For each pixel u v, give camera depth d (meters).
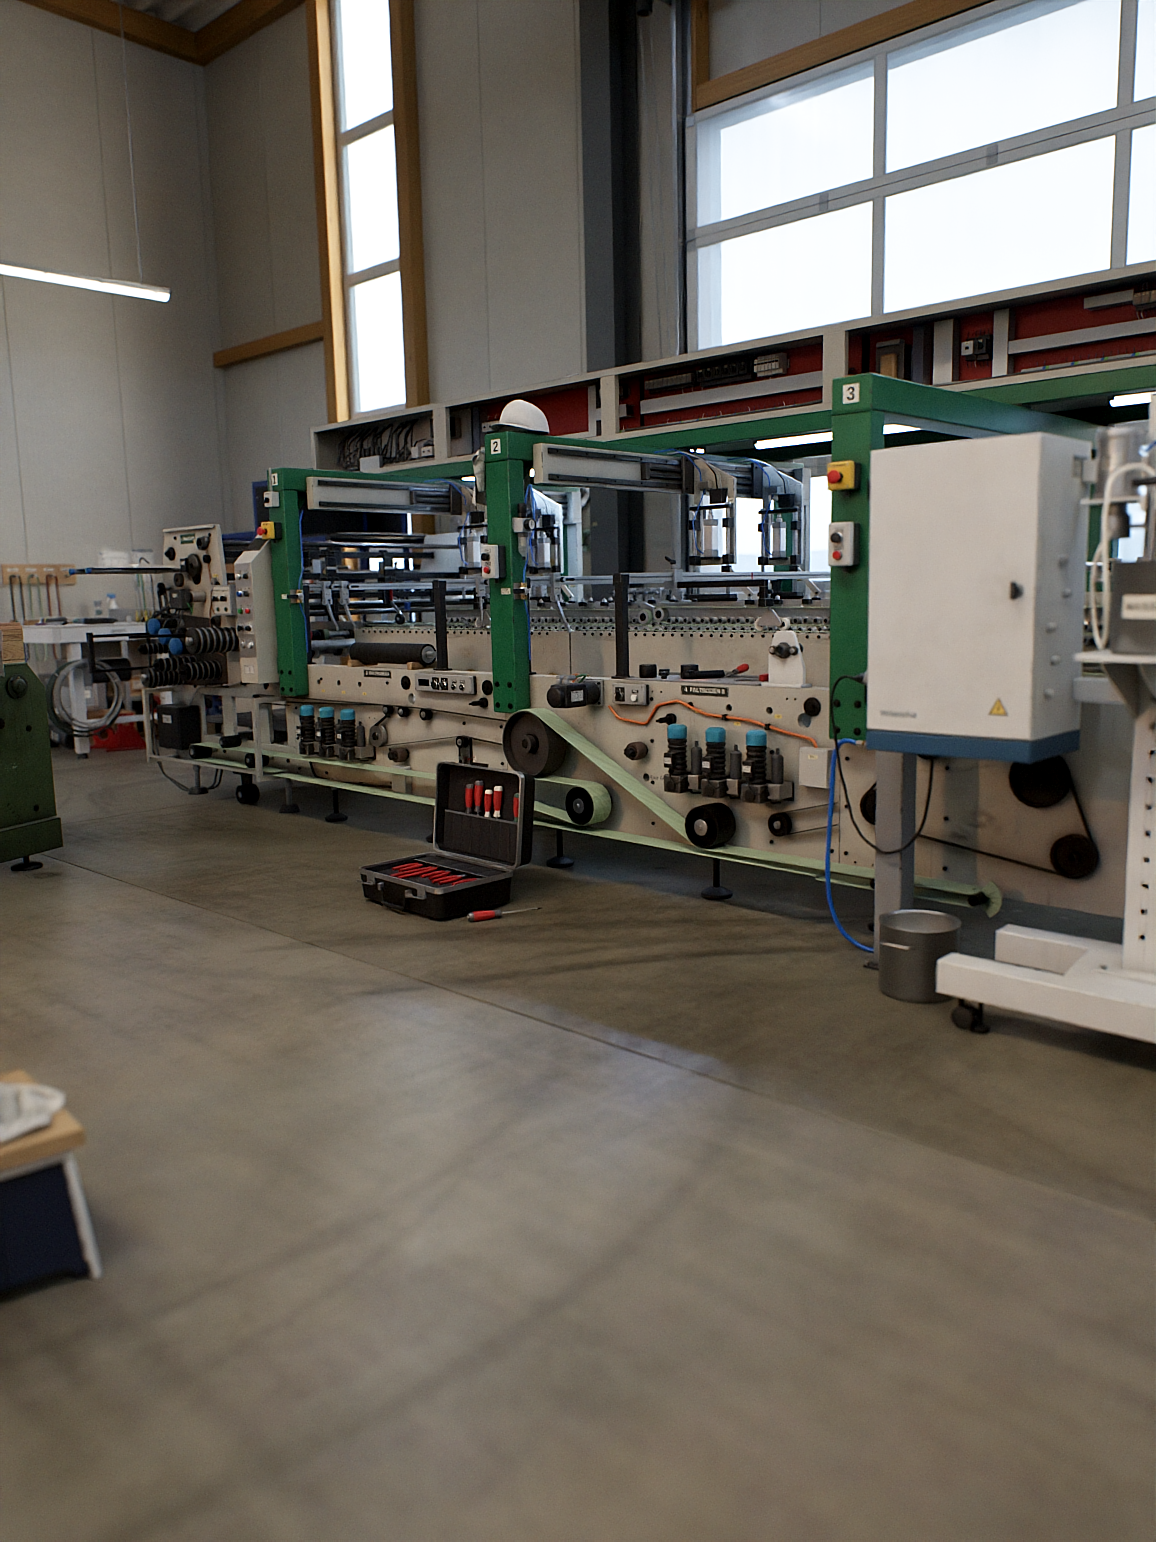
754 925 3.709
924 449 2.710
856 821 3.579
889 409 3.359
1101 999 2.546
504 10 8.664
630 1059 2.674
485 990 3.160
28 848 4.685
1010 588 2.582
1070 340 4.028
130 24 10.786
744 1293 1.778
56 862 4.838
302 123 10.493
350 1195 2.096
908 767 3.161
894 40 6.461
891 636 2.827
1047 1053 2.653
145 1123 2.403
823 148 6.847
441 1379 1.599
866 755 3.526
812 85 6.845
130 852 4.997
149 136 11.145
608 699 4.222
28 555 10.684
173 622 6.215
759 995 3.073
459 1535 1.333
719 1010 2.971
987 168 6.203
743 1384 1.575
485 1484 1.409
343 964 3.412
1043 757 2.683
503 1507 1.373
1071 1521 1.333
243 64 10.997
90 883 4.463
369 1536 1.335
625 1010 2.986
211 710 9.287
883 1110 2.385
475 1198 2.076
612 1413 1.526
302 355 10.929
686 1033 2.822
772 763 3.672
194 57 11.259
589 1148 2.252
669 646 4.474
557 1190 2.097
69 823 5.685
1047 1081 2.505
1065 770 3.095
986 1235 1.921
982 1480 1.397
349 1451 1.468
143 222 11.176
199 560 6.055
